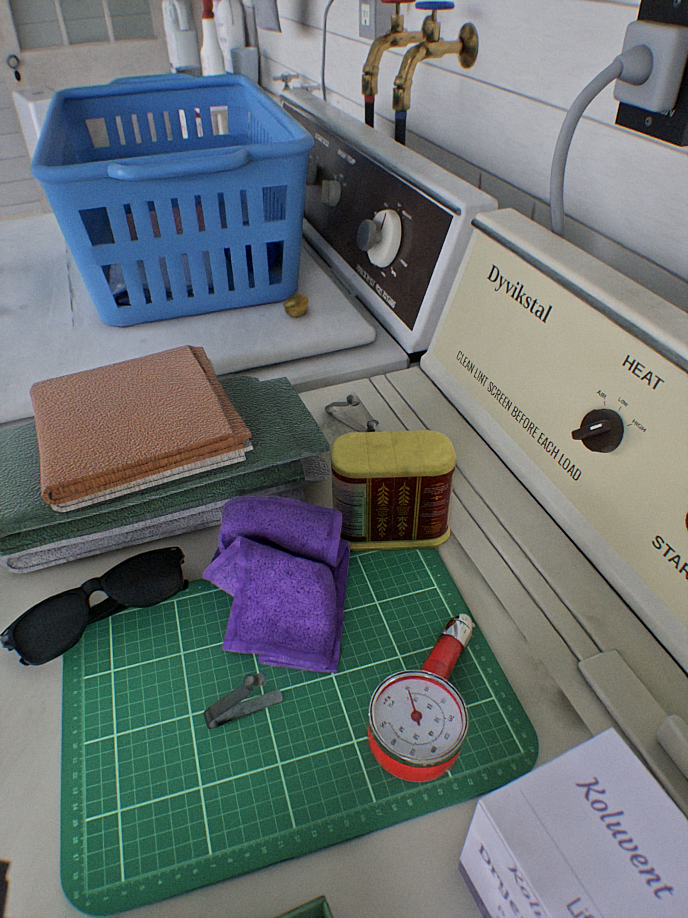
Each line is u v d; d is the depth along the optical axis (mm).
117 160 650
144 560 499
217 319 800
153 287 759
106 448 482
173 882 349
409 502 505
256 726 419
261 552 460
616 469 505
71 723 422
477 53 885
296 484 562
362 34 1106
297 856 361
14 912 340
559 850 273
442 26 949
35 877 354
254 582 466
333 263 963
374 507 507
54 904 344
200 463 504
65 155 866
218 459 509
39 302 849
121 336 773
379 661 455
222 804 382
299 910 312
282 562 461
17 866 358
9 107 3039
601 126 707
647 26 527
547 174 815
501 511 572
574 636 471
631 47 547
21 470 522
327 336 764
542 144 808
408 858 360
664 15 536
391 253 800
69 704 432
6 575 525
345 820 374
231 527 484
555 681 444
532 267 590
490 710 425
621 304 500
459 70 938
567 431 552
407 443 513
